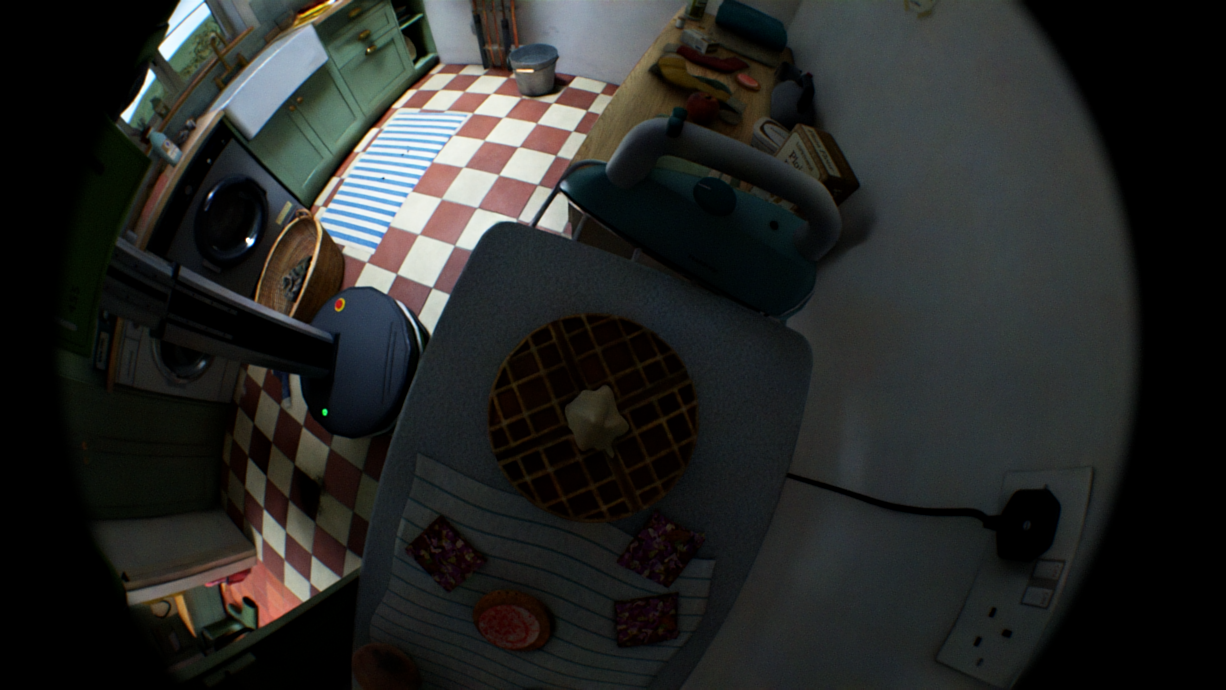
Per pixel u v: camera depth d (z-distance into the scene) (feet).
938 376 0.593
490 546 0.766
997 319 0.387
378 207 4.102
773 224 0.834
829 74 1.540
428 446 0.820
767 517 0.833
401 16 3.484
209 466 2.431
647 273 0.980
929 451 0.545
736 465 0.867
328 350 2.664
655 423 0.825
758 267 0.863
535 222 1.064
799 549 0.902
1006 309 0.354
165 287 0.649
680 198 0.844
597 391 0.816
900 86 0.759
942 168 0.601
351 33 2.539
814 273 0.824
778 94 1.631
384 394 2.743
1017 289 0.311
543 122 4.664
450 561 0.715
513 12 3.575
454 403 0.854
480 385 0.871
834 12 1.303
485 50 4.551
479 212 4.178
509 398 0.830
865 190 1.142
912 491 0.550
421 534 0.731
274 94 1.974
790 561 0.909
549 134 4.598
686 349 0.935
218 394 2.786
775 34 1.757
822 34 1.607
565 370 0.856
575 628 0.717
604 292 0.956
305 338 2.289
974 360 0.460
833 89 1.488
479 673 0.636
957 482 0.403
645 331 0.880
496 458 0.796
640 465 0.797
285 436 3.217
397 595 0.685
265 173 2.697
